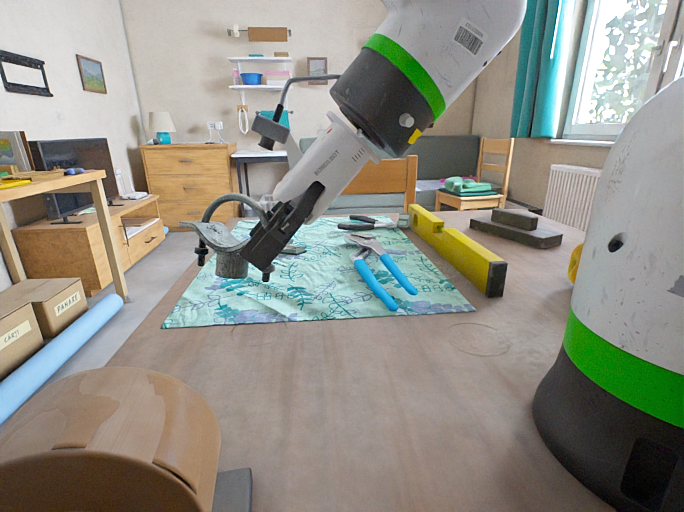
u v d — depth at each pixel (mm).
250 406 301
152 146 3367
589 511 216
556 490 229
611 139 2334
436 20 311
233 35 3617
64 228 2102
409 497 226
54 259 2166
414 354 368
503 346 379
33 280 1992
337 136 340
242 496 215
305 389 320
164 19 3521
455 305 465
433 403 302
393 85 325
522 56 2740
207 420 183
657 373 194
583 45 2507
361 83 331
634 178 192
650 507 205
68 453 129
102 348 1730
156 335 408
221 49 3649
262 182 4128
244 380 333
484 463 248
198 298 494
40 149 1976
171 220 3632
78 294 2000
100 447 133
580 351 237
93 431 138
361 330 412
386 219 906
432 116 357
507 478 237
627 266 199
